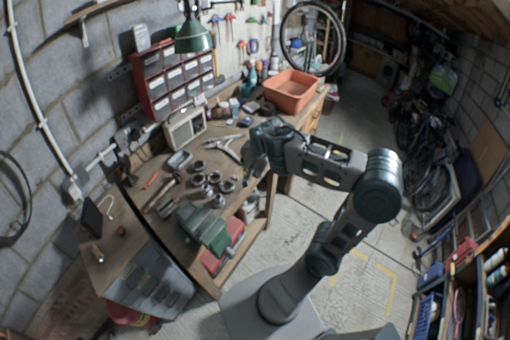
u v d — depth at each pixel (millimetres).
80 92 500
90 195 697
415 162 1905
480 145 860
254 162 554
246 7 1056
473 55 862
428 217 1502
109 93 631
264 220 1513
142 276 627
